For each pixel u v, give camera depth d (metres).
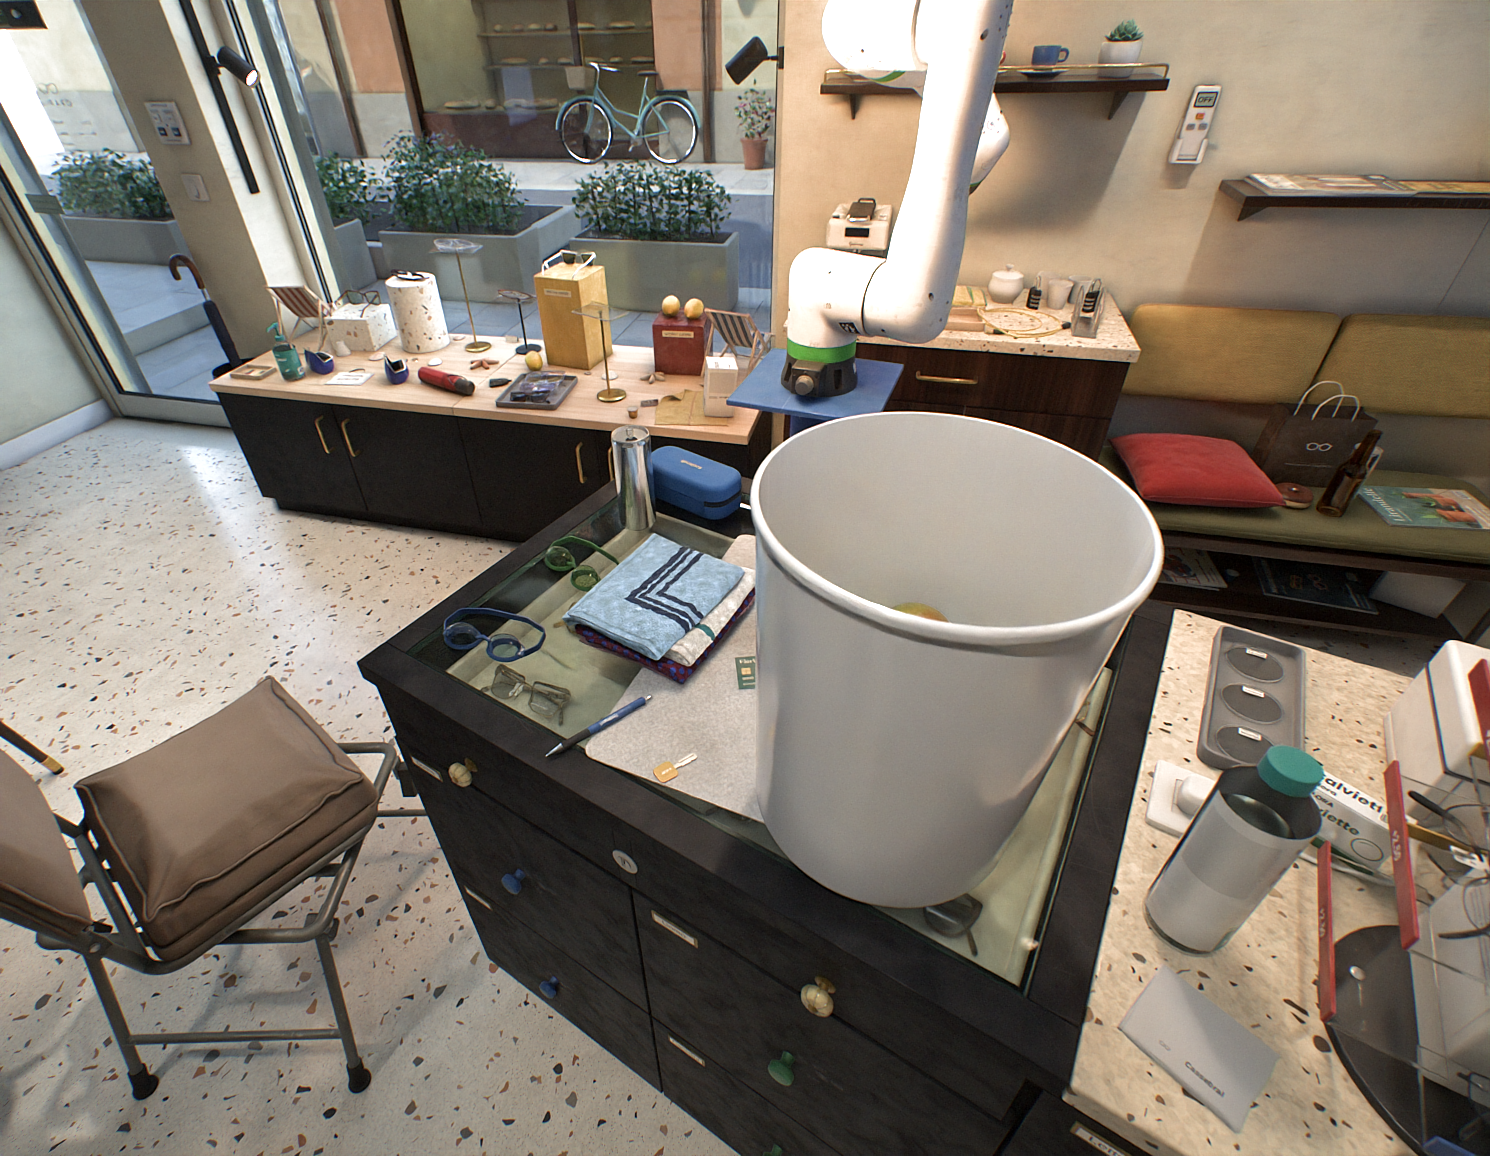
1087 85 1.645
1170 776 0.759
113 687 2.159
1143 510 0.530
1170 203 1.870
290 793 1.195
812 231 2.134
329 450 2.565
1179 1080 0.553
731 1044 0.924
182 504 2.972
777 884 0.690
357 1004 1.444
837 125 1.962
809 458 0.645
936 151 1.155
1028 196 1.941
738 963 0.783
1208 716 0.807
